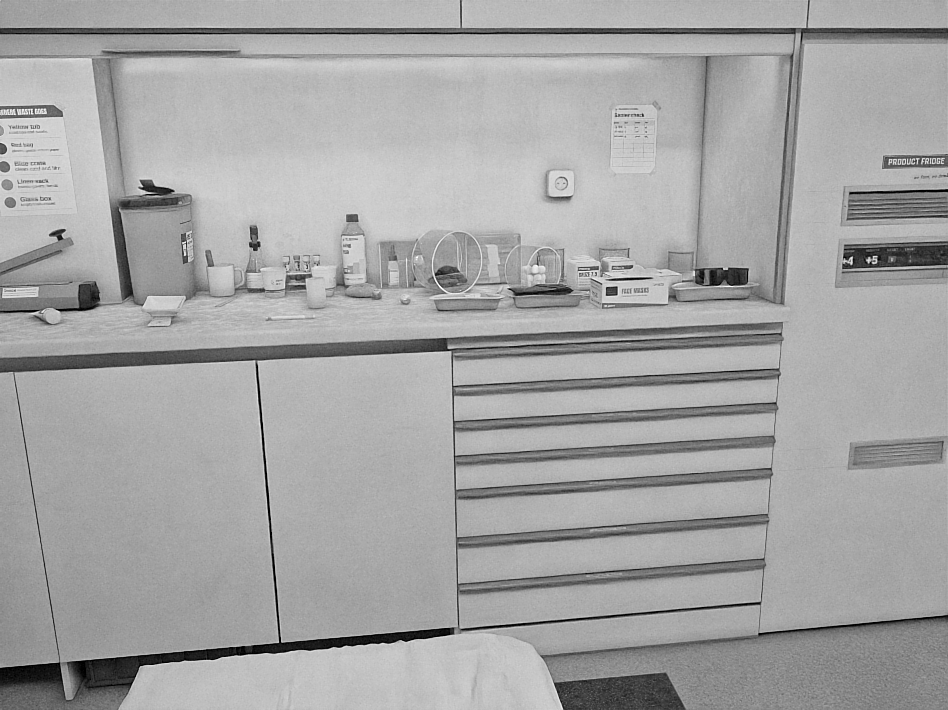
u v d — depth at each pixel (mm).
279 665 1234
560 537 2259
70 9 1809
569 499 2256
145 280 2312
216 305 2313
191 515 2126
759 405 2255
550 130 2585
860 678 2262
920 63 2096
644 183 2665
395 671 1209
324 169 2524
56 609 2140
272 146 2489
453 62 2498
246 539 2162
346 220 2508
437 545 2237
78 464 2055
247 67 2426
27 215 2291
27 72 2205
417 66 2487
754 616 2436
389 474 2170
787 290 2199
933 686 2225
